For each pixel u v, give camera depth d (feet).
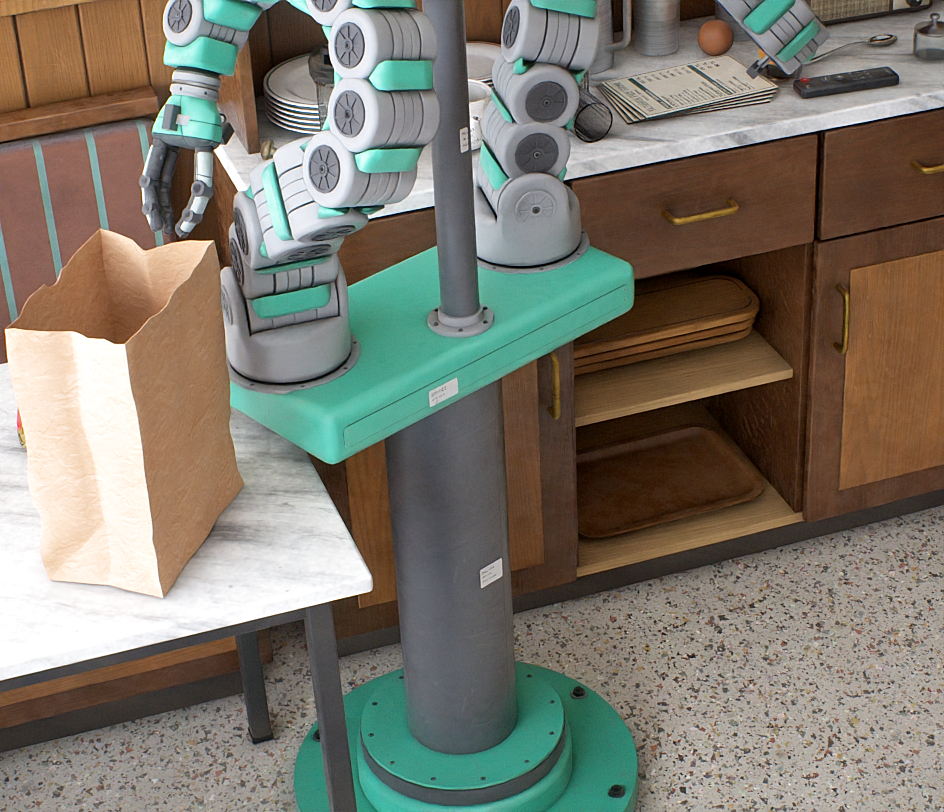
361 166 7.837
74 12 11.009
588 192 10.749
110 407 7.976
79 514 8.326
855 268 11.544
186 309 8.240
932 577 12.374
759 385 12.485
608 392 11.845
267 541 8.698
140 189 11.326
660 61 11.653
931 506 12.951
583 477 12.786
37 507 8.335
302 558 8.587
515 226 9.684
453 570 9.967
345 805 9.210
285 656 12.040
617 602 12.322
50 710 11.239
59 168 11.130
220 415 8.712
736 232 11.173
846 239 11.436
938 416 12.274
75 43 11.095
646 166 10.802
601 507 12.512
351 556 8.583
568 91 9.464
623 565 12.144
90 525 8.375
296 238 8.179
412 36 7.796
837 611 12.149
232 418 9.513
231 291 8.894
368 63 7.706
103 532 8.404
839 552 12.627
